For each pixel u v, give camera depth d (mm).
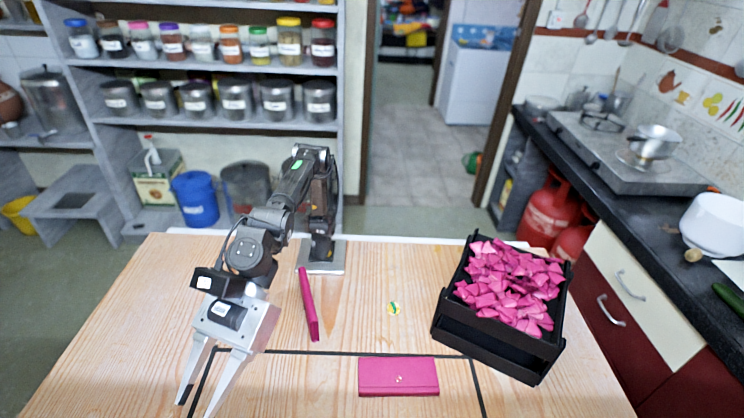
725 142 1532
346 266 1169
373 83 2302
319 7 1599
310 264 1145
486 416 821
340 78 1796
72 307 1880
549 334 863
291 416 799
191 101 1849
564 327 1026
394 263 1191
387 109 4242
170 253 1172
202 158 2441
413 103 4453
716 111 1572
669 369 1146
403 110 4245
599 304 1414
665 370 1160
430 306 1060
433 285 1125
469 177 3128
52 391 811
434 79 4193
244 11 1915
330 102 1907
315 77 2092
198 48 1697
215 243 1220
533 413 832
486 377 896
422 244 1272
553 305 933
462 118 3921
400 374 867
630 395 1301
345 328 986
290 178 757
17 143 1926
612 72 2170
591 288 1527
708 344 1023
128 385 832
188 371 574
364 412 815
